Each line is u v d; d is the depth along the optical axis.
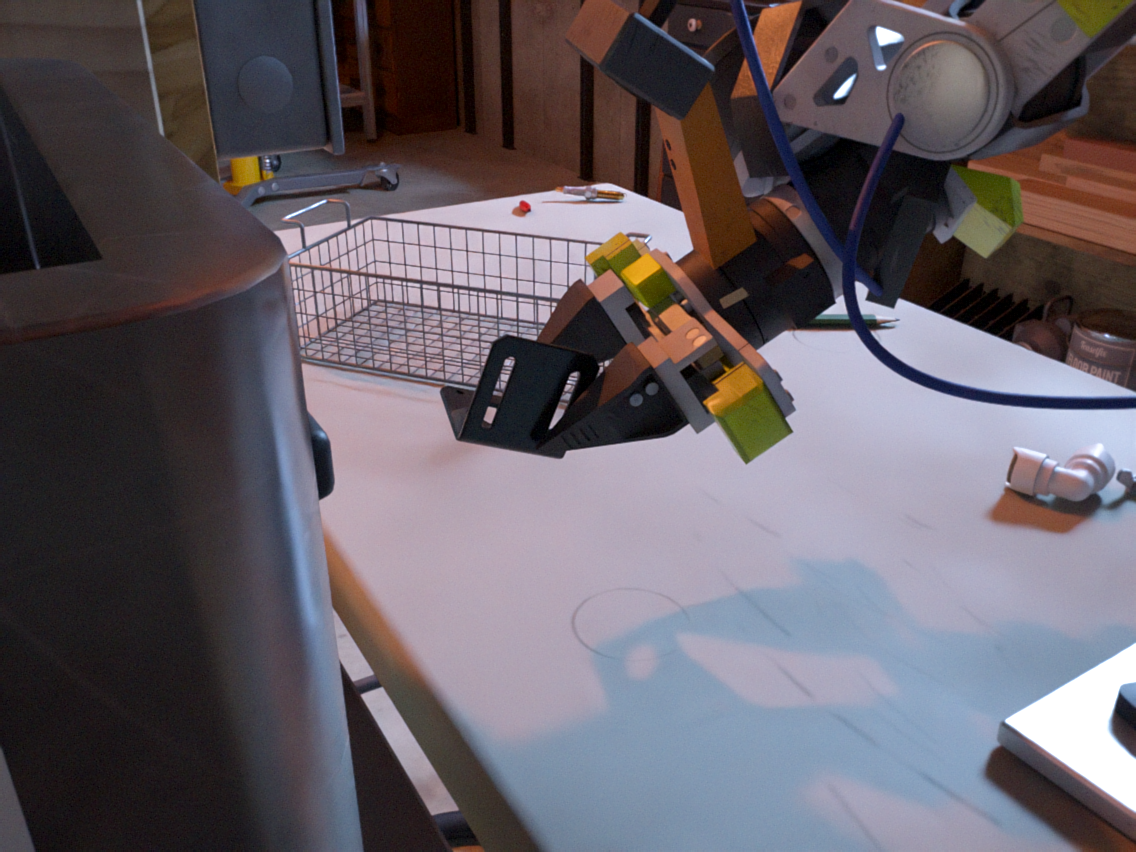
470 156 4.703
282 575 0.108
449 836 1.288
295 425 0.107
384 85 5.126
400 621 0.491
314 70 0.423
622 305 0.494
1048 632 0.482
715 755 0.414
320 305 0.869
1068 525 0.564
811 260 0.437
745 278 0.448
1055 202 1.879
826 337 0.804
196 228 0.109
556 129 4.481
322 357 0.759
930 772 0.406
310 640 0.116
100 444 0.090
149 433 0.092
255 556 0.104
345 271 0.718
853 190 0.445
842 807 0.390
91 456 0.090
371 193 4.124
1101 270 2.161
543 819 0.386
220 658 0.105
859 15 0.397
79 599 0.095
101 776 0.103
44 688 0.096
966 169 0.443
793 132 0.450
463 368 0.753
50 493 0.090
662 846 0.374
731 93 0.463
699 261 0.457
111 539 0.094
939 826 0.382
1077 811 0.388
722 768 0.408
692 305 0.459
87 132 0.153
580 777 0.404
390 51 4.960
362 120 5.461
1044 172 2.053
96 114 0.166
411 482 0.607
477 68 5.000
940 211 0.452
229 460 0.098
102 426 0.089
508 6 4.568
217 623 0.103
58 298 0.090
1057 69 0.366
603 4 0.388
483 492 0.597
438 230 1.063
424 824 0.257
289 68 0.418
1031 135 0.399
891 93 0.399
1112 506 0.581
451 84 5.140
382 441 0.653
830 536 0.555
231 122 0.415
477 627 0.487
